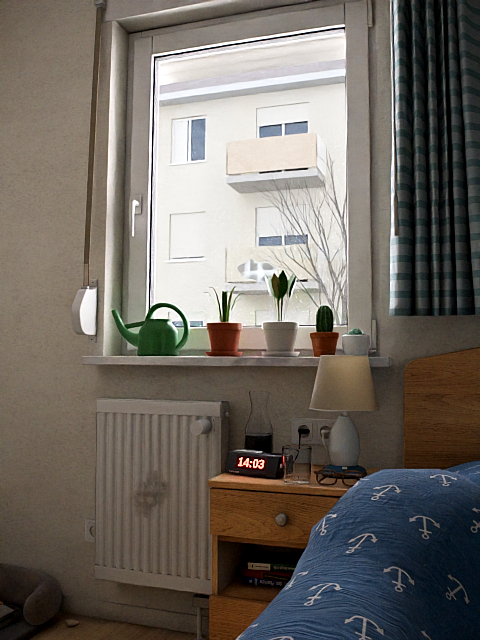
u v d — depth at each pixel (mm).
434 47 1777
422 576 626
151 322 2167
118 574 2091
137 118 2404
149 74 2399
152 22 2388
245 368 2103
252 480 1715
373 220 2115
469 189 1730
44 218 2395
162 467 2069
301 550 1975
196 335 2272
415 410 1883
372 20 2155
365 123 2122
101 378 2274
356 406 1725
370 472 1849
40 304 2377
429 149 1796
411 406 1887
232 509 1697
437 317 1917
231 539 1718
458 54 1783
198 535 2016
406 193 1798
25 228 2420
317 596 583
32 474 2344
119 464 2115
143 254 2360
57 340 2343
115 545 2108
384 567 623
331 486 1636
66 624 2147
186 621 2103
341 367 1754
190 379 2163
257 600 1682
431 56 1752
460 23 1726
